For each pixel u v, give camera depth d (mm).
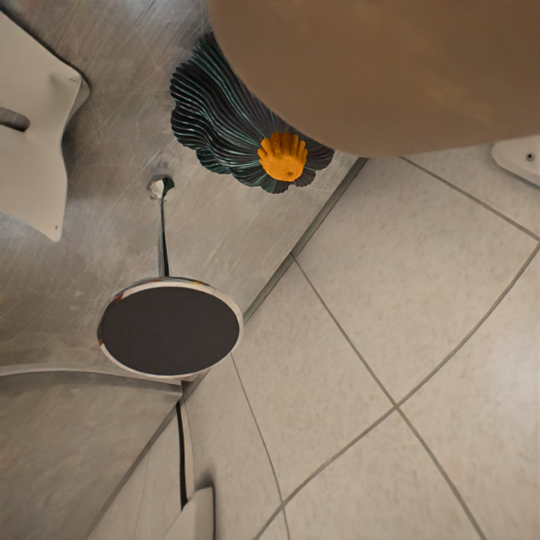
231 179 288
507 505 165
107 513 526
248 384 394
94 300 271
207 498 331
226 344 130
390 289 312
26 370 289
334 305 355
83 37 180
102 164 227
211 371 471
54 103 180
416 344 263
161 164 252
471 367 216
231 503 314
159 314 108
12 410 281
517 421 175
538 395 174
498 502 167
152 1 192
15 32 158
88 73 193
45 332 258
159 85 224
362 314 322
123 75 207
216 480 348
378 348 289
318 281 391
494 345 212
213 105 159
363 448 241
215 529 316
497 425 182
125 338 105
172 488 409
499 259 243
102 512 543
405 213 341
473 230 273
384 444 230
